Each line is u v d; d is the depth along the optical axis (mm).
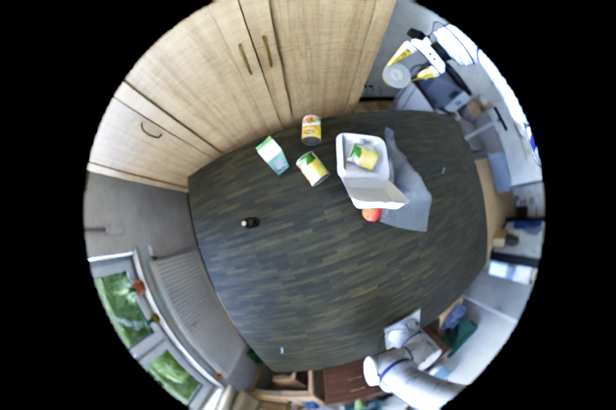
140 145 218
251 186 538
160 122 227
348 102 594
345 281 526
